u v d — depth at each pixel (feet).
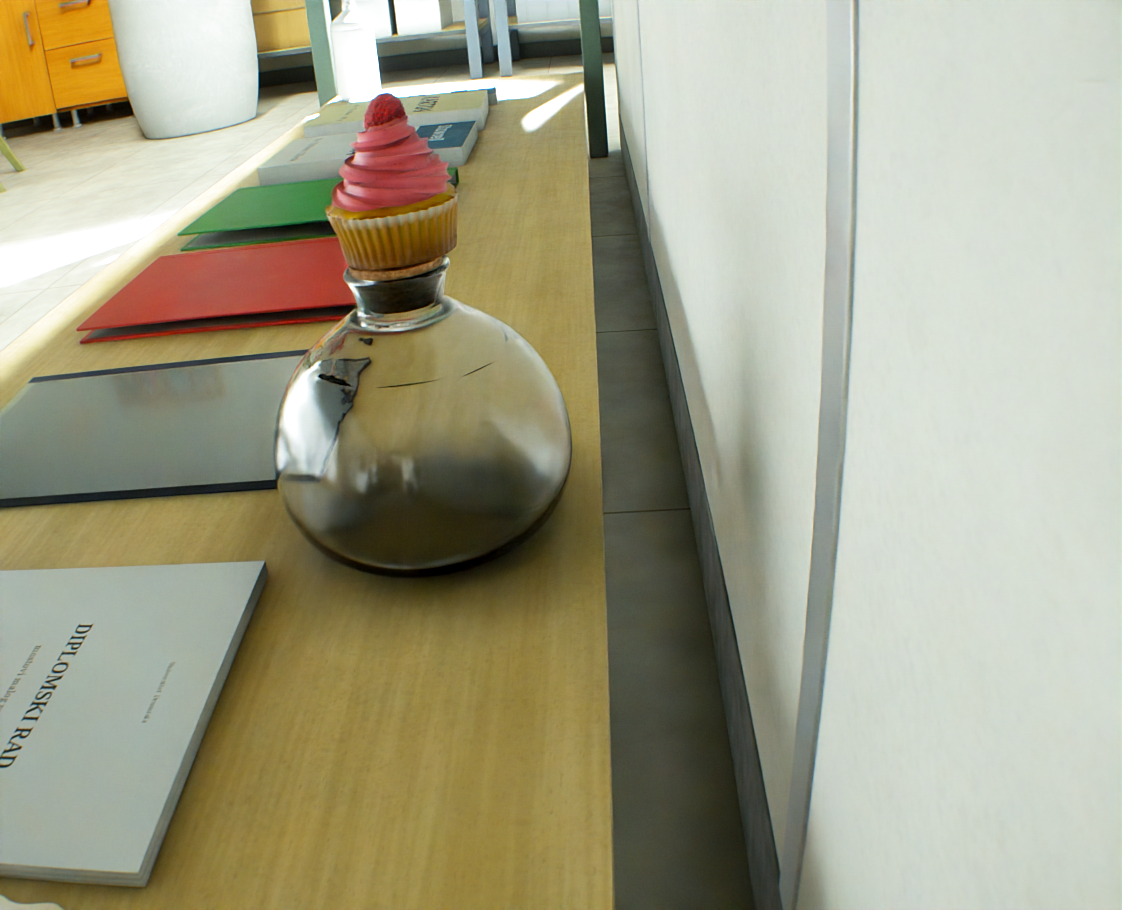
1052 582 0.511
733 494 1.982
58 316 3.196
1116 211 0.412
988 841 0.606
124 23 10.257
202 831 1.219
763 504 1.588
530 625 1.554
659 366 3.989
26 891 1.131
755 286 1.532
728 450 2.028
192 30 10.276
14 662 1.508
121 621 1.592
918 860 0.765
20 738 1.347
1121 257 0.413
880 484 0.873
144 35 10.230
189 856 1.182
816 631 1.161
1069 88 0.443
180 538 1.867
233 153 9.398
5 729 1.365
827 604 1.100
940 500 0.705
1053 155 0.472
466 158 4.681
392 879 1.138
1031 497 0.537
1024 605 0.552
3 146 10.234
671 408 3.652
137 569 1.729
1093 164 0.429
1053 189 0.477
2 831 1.185
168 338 2.871
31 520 1.977
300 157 4.728
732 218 1.733
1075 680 0.482
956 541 0.672
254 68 11.144
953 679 0.684
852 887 1.004
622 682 2.385
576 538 1.758
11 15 12.458
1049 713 0.515
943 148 0.638
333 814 1.237
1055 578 0.507
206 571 1.707
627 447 3.420
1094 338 0.447
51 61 12.780
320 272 3.116
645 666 2.429
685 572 2.758
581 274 3.019
